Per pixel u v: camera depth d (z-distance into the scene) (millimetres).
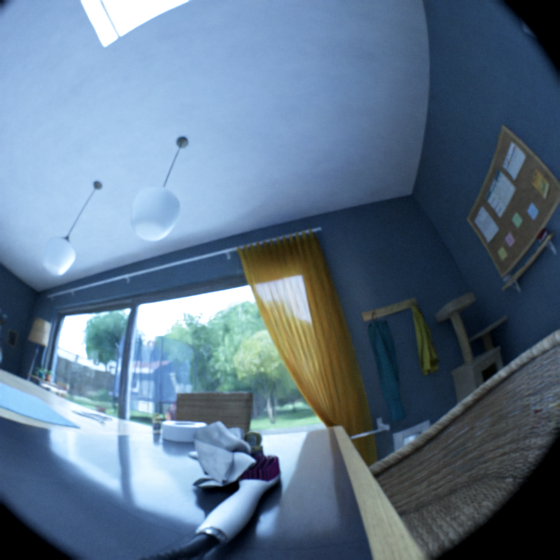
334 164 1854
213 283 2304
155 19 775
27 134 1106
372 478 150
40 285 3198
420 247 1763
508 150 606
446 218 1581
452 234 1532
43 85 841
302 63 1146
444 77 887
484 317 1125
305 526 83
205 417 972
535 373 126
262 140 1649
